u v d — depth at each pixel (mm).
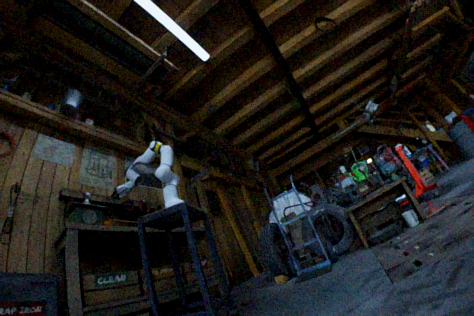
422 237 905
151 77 2531
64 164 1484
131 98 2805
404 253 895
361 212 1777
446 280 384
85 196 1126
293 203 3297
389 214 1663
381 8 3029
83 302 701
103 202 1508
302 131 6354
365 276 889
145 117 2950
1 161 937
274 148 6778
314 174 8019
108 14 1819
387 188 1472
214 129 4973
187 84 3293
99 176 1790
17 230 864
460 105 3837
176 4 2252
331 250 1650
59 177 1383
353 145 6853
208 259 1701
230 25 2800
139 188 2201
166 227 1361
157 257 1861
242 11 2637
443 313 270
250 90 4248
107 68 2125
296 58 3812
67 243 790
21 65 1212
